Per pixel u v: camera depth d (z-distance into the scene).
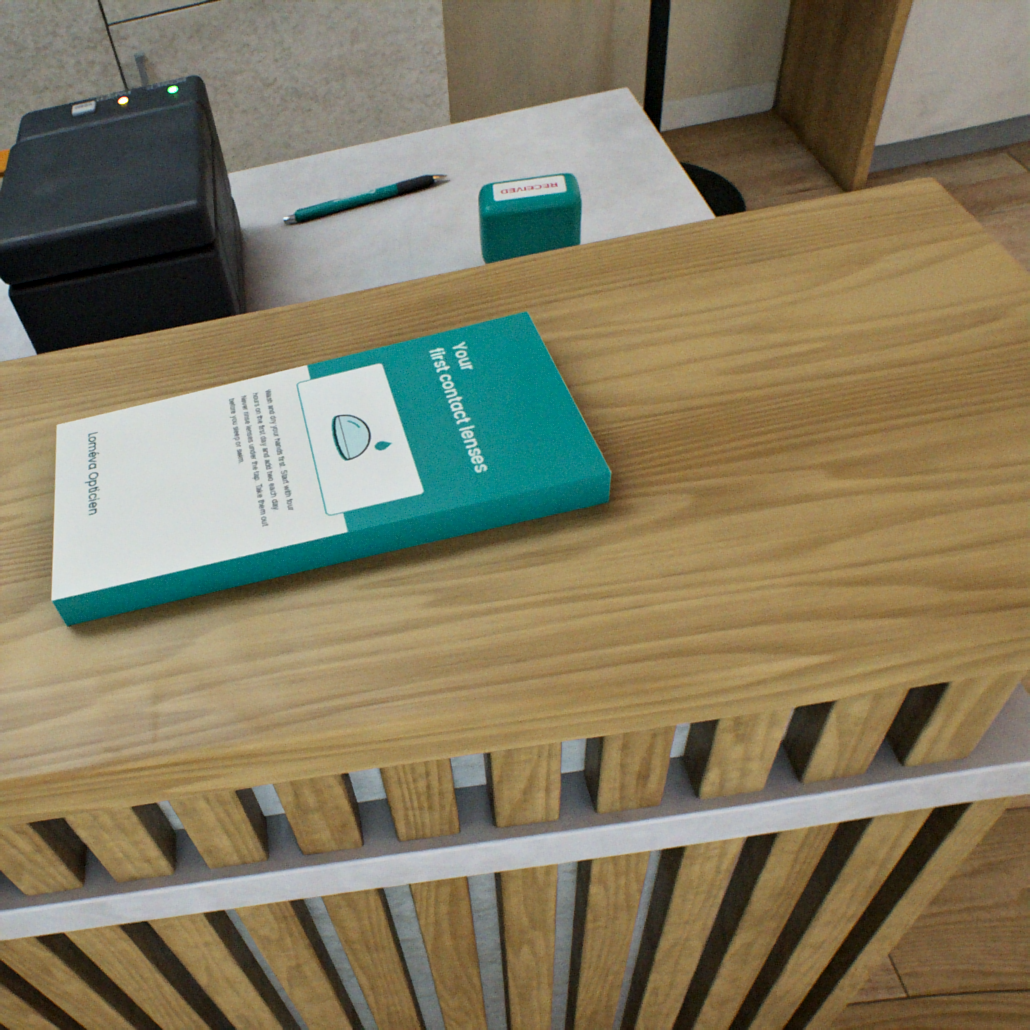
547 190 0.659
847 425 0.372
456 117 2.413
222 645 0.360
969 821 0.492
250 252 0.821
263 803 0.480
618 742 0.410
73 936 0.531
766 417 0.382
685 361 0.410
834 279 0.425
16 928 0.499
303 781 0.419
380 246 0.790
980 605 0.314
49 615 0.386
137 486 0.400
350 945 0.568
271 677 0.347
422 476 0.373
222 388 0.430
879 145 2.153
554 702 0.322
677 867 0.518
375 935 0.558
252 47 1.832
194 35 1.809
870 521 0.342
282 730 0.333
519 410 0.386
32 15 1.765
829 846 0.547
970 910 1.214
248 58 1.846
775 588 0.332
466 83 2.353
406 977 0.628
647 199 0.762
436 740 0.335
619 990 0.666
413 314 0.465
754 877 0.541
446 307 0.463
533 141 0.846
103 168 0.669
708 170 2.283
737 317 0.421
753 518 0.352
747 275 0.437
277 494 0.382
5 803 0.348
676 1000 0.694
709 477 0.368
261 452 0.399
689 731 0.450
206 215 0.625
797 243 0.445
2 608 0.393
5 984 0.587
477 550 0.366
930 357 0.386
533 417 0.382
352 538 0.365
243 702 0.343
